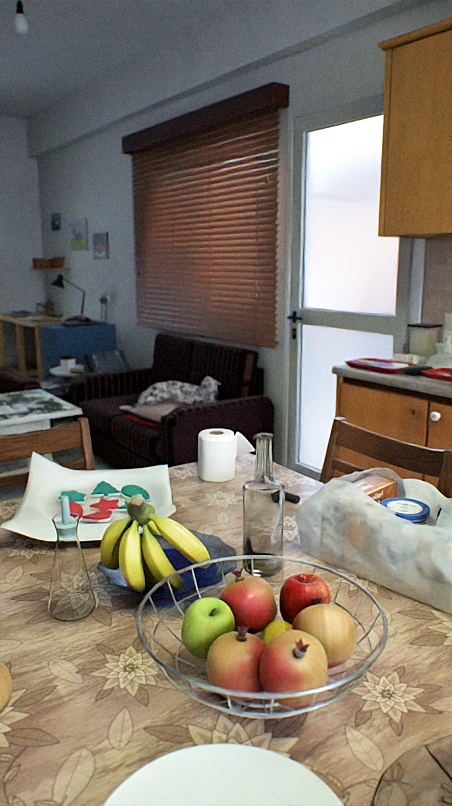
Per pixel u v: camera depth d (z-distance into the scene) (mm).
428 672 881
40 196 6819
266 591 892
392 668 891
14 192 6700
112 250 5519
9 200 6685
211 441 1630
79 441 1831
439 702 820
